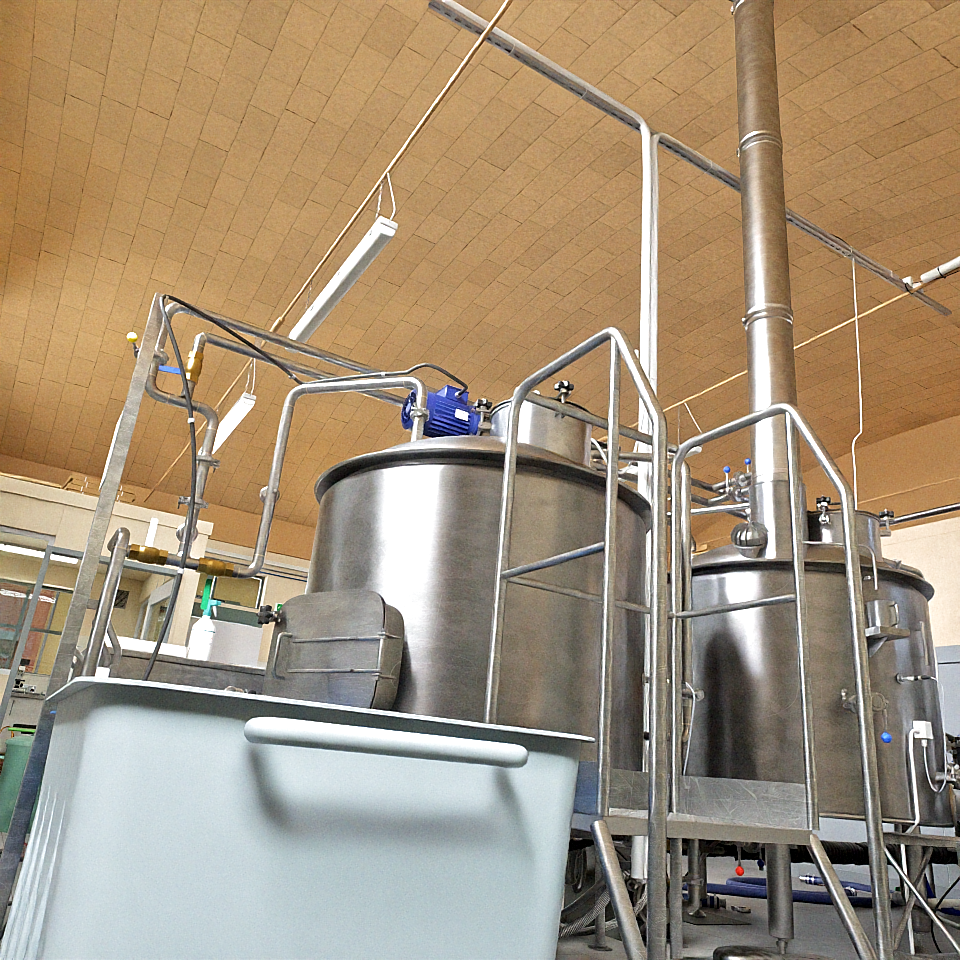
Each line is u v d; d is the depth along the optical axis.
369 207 7.151
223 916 0.669
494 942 0.784
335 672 2.091
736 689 2.957
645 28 4.983
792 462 1.937
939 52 4.688
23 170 6.900
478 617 2.136
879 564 3.178
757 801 1.787
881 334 8.304
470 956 0.769
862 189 6.144
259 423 10.093
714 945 2.853
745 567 3.129
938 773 2.863
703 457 11.307
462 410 2.832
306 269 7.968
